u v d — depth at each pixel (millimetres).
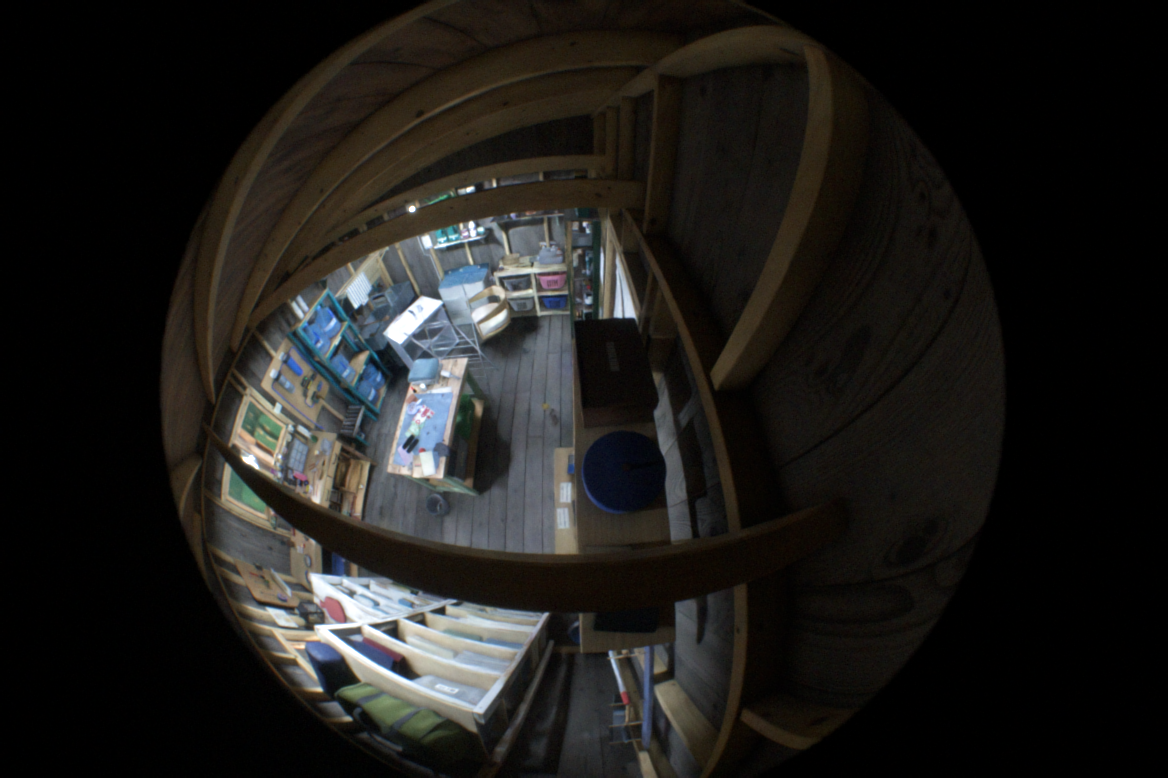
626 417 701
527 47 168
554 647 1589
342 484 2189
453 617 1366
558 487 1673
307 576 955
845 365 181
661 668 557
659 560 164
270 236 315
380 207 1518
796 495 255
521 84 499
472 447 2598
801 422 262
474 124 928
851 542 135
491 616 1445
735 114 198
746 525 282
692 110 307
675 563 161
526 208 886
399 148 629
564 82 512
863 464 147
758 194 259
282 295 836
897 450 101
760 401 362
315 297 1771
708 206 423
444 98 267
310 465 1639
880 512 106
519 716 465
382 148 580
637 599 147
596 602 147
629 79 488
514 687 655
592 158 1516
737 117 199
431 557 160
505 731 324
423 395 2157
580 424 740
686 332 488
